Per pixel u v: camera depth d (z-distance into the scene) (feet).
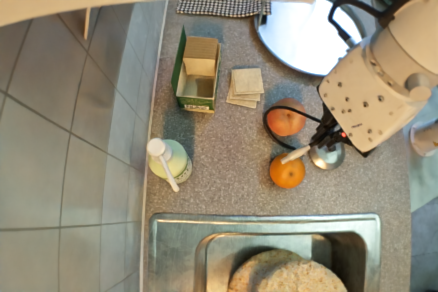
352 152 1.793
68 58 0.780
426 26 0.449
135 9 1.382
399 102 0.664
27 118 0.604
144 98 1.711
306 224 1.681
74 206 0.861
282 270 1.642
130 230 1.469
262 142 1.824
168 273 1.629
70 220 0.829
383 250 1.621
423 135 2.227
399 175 1.742
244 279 1.817
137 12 1.422
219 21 2.072
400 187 1.721
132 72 1.441
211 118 1.873
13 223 0.544
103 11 0.990
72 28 0.777
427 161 2.349
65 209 0.801
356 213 1.690
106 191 1.147
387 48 0.582
